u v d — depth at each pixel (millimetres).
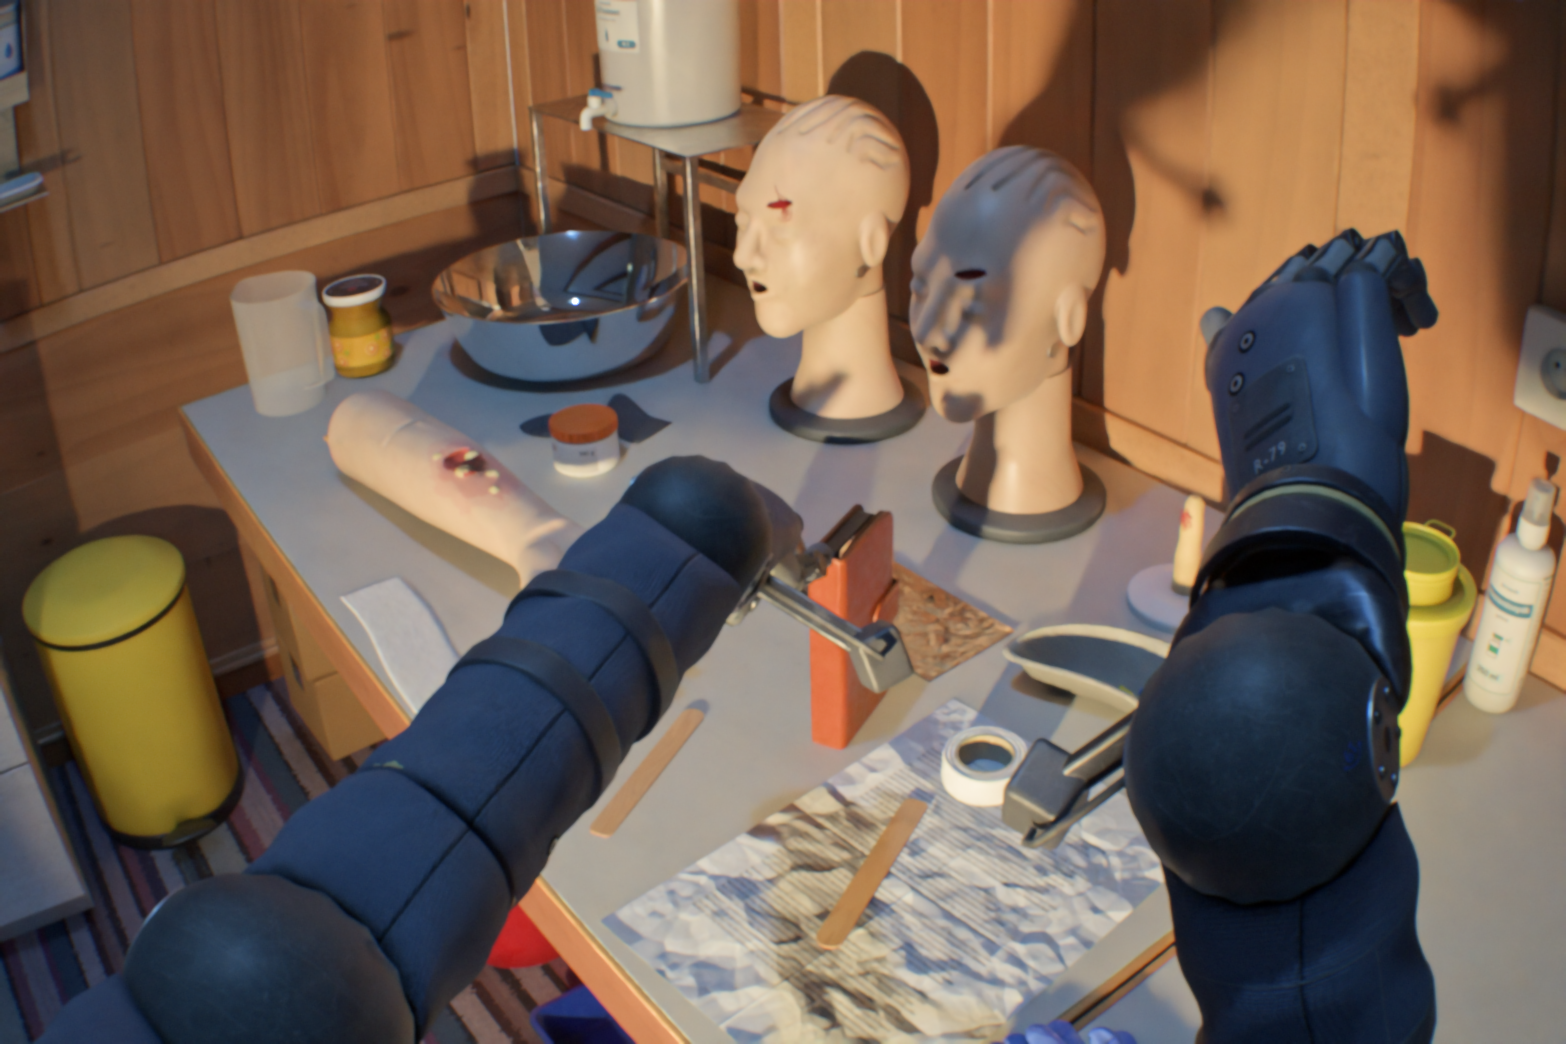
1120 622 1116
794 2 1568
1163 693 316
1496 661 945
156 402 2043
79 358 1925
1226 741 296
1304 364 397
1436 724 965
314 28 1981
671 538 562
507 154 2290
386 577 1215
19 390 1870
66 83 1740
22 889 1644
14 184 1683
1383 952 300
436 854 410
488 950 419
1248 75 1095
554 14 2045
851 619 947
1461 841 847
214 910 340
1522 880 799
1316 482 359
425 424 1264
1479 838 846
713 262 1878
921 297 1160
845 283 1344
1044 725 1003
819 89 1587
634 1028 829
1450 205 968
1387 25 956
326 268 2157
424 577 1213
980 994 778
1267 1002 305
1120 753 397
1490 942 755
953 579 1184
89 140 1805
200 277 2010
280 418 1528
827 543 940
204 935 331
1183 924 326
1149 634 1099
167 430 2072
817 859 889
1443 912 789
